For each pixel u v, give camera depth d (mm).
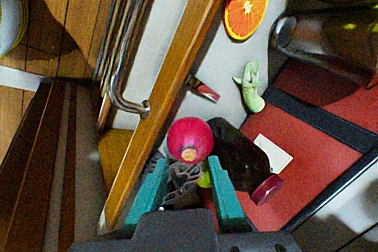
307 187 253
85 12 758
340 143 233
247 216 323
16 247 273
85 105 763
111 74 175
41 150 448
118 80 179
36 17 688
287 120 293
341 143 232
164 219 62
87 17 771
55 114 598
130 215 103
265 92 333
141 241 54
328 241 464
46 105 618
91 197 413
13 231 288
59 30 747
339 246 446
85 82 925
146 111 216
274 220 283
